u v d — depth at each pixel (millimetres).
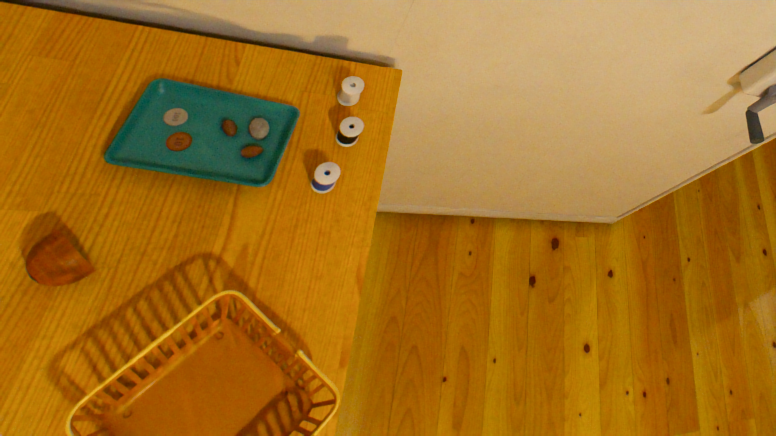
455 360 1409
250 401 578
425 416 1318
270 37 788
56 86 630
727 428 1688
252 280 632
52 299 545
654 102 1093
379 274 1419
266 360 598
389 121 805
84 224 584
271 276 643
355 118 742
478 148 1204
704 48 933
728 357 1812
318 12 751
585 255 1735
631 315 1713
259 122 702
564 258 1695
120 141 622
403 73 907
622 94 1049
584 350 1586
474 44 854
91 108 636
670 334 1748
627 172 1435
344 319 658
